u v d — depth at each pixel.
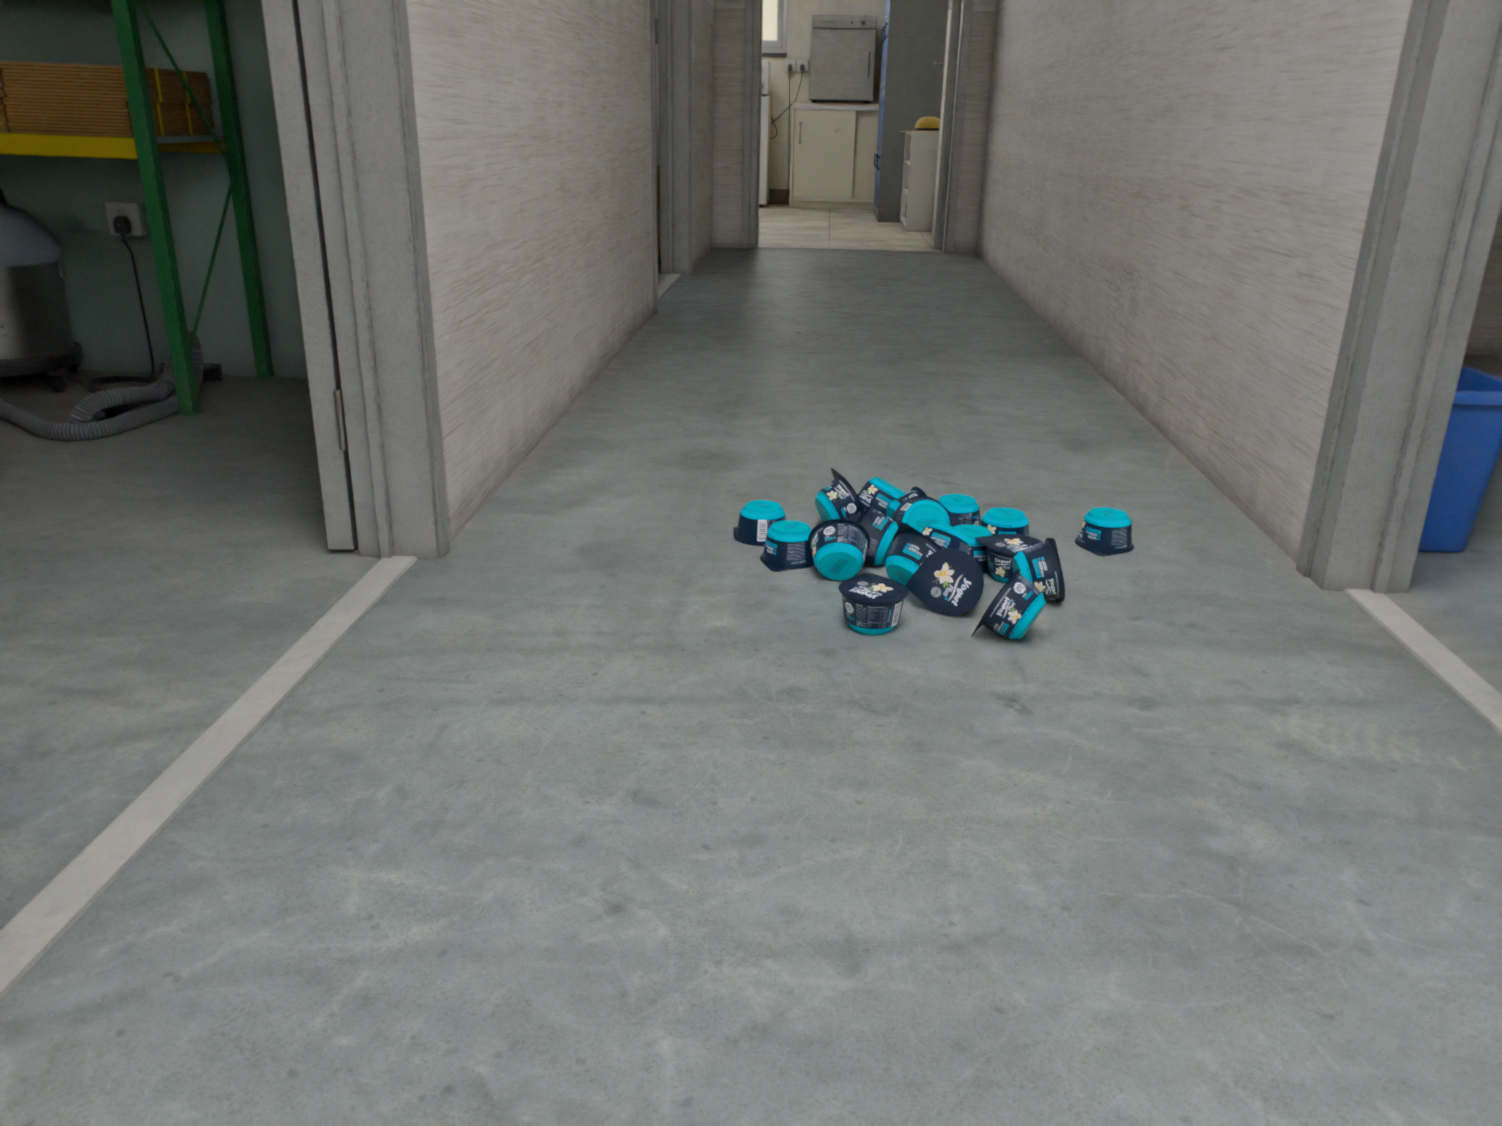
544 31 2.669
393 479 1.988
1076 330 3.962
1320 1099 0.953
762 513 2.123
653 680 1.617
